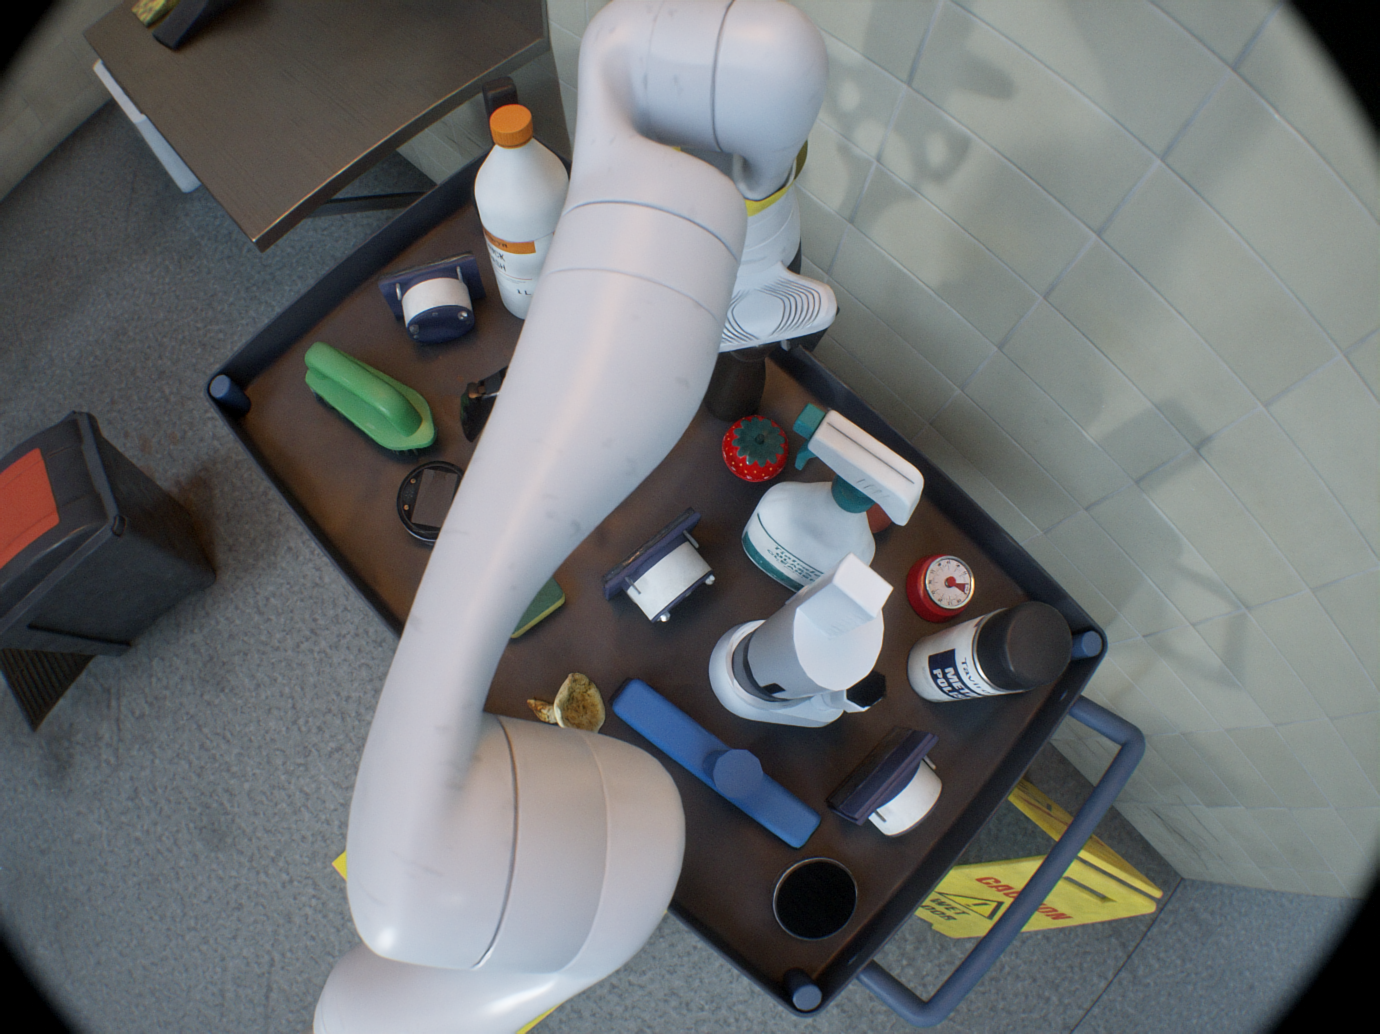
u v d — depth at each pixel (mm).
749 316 426
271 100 875
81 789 1250
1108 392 691
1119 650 992
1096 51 436
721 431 746
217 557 1428
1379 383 410
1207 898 1319
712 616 693
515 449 228
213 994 1154
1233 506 640
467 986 275
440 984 281
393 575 686
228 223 1672
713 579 651
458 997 275
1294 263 420
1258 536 632
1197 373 578
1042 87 500
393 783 201
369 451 719
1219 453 615
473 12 938
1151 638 907
